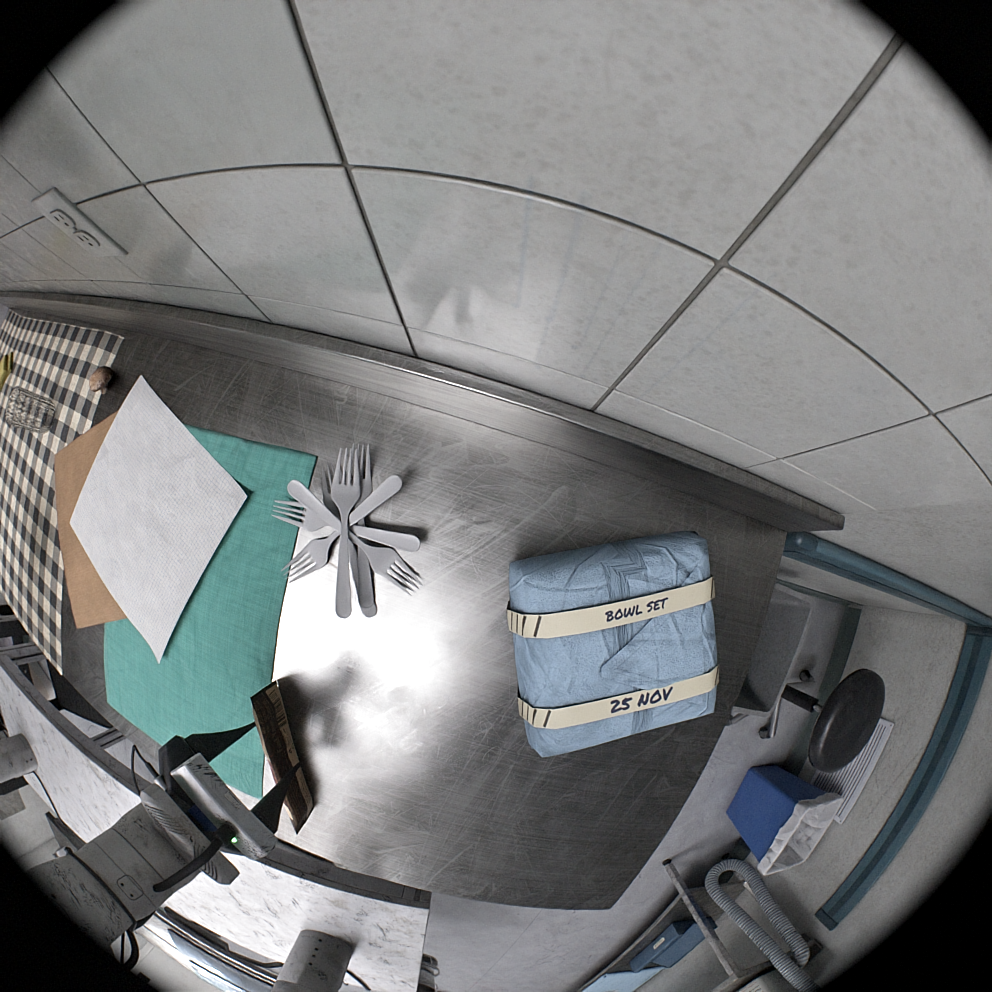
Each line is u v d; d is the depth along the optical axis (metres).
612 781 0.377
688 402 0.245
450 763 0.380
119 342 0.433
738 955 0.555
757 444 0.261
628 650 0.299
